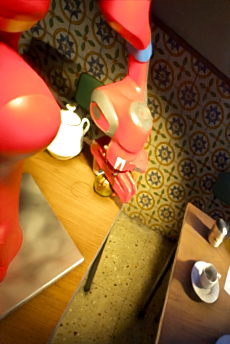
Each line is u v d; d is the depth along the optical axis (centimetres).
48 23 114.9
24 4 25.7
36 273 45.3
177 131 136.6
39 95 27.8
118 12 39.9
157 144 140.5
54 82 126.9
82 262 53.4
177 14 111.5
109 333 107.3
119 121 51.7
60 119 31.9
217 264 81.7
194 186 152.4
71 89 128.2
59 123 31.7
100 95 50.8
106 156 62.7
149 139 139.3
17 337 38.5
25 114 26.3
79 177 70.5
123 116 50.8
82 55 120.6
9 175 35.0
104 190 67.6
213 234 85.8
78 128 69.7
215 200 156.6
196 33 114.7
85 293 112.8
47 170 65.1
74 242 55.5
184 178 150.0
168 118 133.5
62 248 51.6
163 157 144.1
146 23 46.1
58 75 125.2
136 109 51.4
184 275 69.1
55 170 66.8
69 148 68.3
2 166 32.1
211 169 146.7
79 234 57.7
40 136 28.6
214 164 145.1
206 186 152.1
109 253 135.2
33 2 26.4
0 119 24.7
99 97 50.6
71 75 125.0
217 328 63.4
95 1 110.3
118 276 128.9
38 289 43.7
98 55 120.4
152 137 138.7
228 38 115.2
